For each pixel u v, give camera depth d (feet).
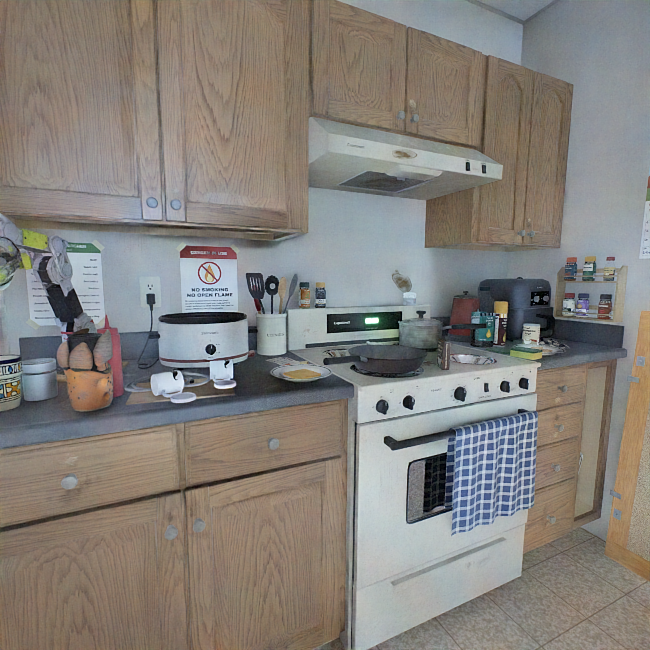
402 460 3.725
